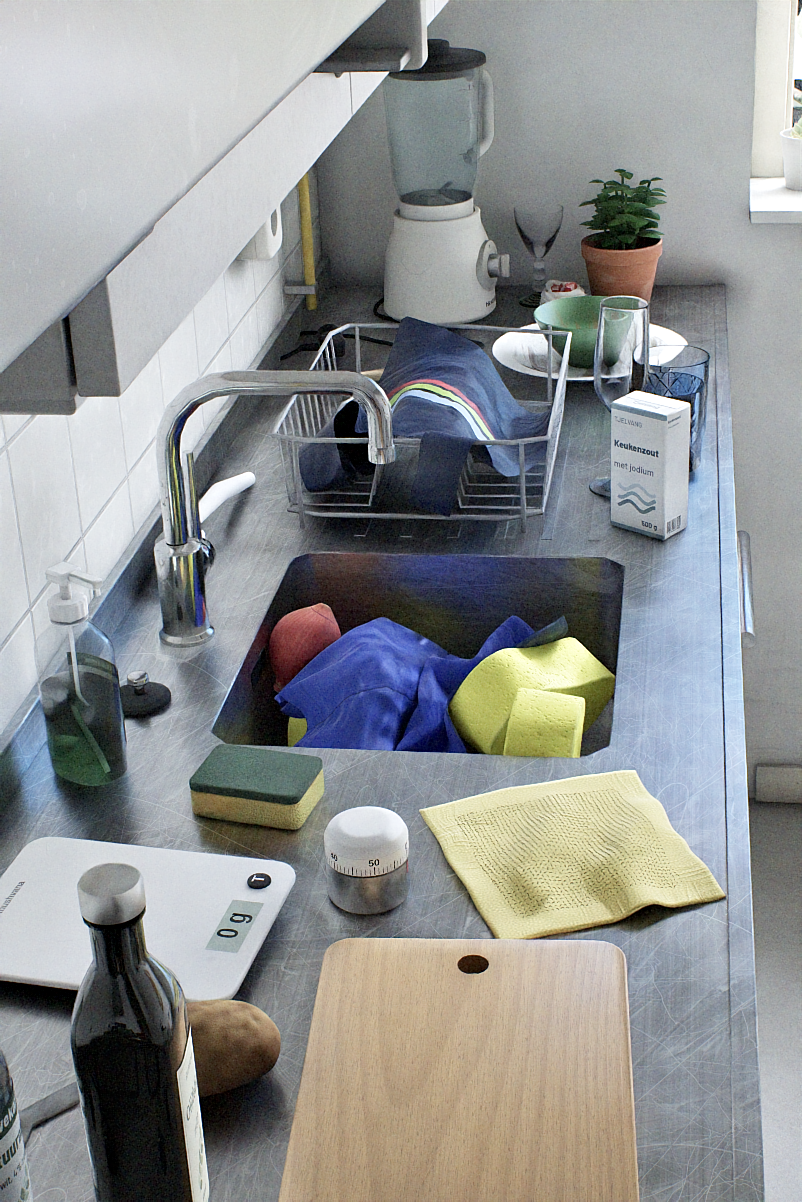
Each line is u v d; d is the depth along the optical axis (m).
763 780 3.072
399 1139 1.102
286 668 1.781
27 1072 1.196
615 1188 1.058
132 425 1.850
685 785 1.476
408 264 2.557
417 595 1.924
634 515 1.919
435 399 2.055
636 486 1.903
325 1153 1.094
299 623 1.781
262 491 2.076
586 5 2.579
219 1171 1.106
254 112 0.390
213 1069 1.140
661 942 1.291
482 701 1.636
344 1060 1.169
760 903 2.834
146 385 1.895
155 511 1.922
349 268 2.799
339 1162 1.087
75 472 1.680
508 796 1.468
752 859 2.942
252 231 0.942
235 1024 1.157
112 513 1.792
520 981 1.233
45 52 0.263
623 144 2.656
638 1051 1.188
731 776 1.480
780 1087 2.458
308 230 2.497
